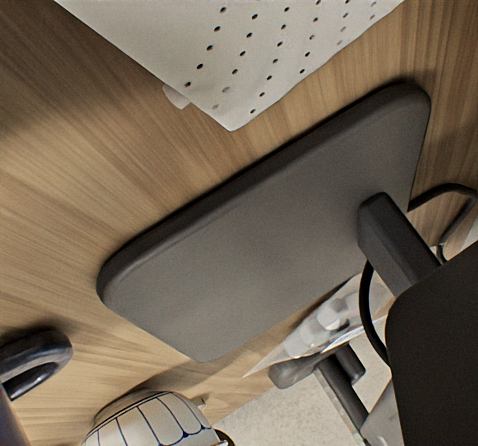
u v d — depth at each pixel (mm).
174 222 275
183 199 275
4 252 233
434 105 340
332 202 336
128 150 221
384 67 271
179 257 289
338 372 764
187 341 410
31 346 293
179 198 272
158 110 210
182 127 227
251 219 296
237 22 148
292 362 738
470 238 840
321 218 348
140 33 133
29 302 280
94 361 401
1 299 263
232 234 299
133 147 221
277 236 334
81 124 195
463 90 345
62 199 224
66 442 553
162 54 143
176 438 486
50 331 307
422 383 76
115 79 185
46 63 165
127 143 217
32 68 164
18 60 159
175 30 139
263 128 260
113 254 284
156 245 273
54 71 169
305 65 181
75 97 183
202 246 292
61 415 468
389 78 283
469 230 742
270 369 774
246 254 332
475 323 72
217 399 800
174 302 335
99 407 509
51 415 454
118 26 128
